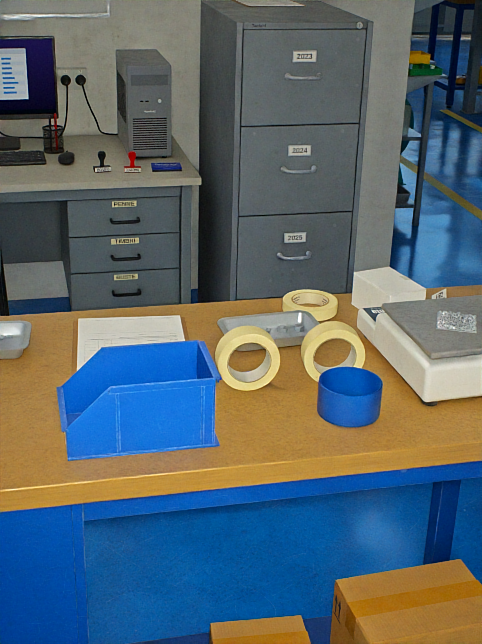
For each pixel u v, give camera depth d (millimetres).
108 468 1522
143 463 1538
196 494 1572
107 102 4111
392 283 2056
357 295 2112
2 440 1589
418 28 12223
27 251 4215
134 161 3773
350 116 3382
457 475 1677
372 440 1619
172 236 3712
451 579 2106
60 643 1628
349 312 2099
